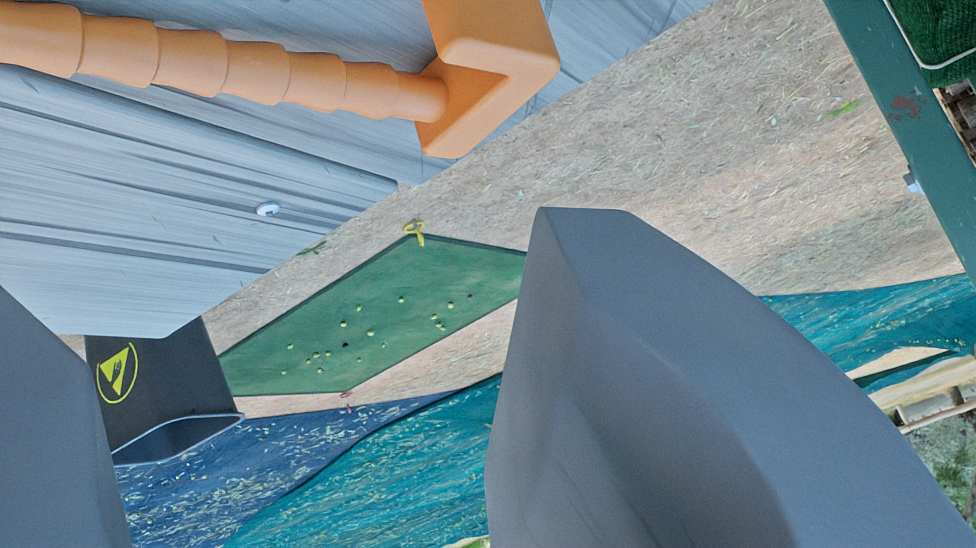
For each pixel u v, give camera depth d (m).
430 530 12.853
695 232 3.574
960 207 0.531
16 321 0.090
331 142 0.254
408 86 0.218
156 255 0.283
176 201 0.257
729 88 2.431
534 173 2.519
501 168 2.418
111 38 0.172
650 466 0.098
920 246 5.401
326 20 0.204
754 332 0.097
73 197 0.237
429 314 3.404
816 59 2.443
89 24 0.170
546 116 2.227
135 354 2.304
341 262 2.655
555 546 0.122
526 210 2.759
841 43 2.402
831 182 3.567
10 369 0.083
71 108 0.203
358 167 0.274
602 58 0.261
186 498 5.074
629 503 0.103
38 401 0.080
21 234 0.245
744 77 2.399
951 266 6.514
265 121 0.233
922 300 7.654
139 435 2.234
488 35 0.196
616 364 0.098
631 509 0.103
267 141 0.249
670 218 3.309
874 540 0.075
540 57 0.206
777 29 2.208
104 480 0.078
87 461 0.073
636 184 2.868
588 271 0.106
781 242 4.194
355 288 2.884
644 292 0.103
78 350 2.610
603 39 0.251
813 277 5.203
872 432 0.085
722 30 2.121
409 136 0.266
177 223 0.269
